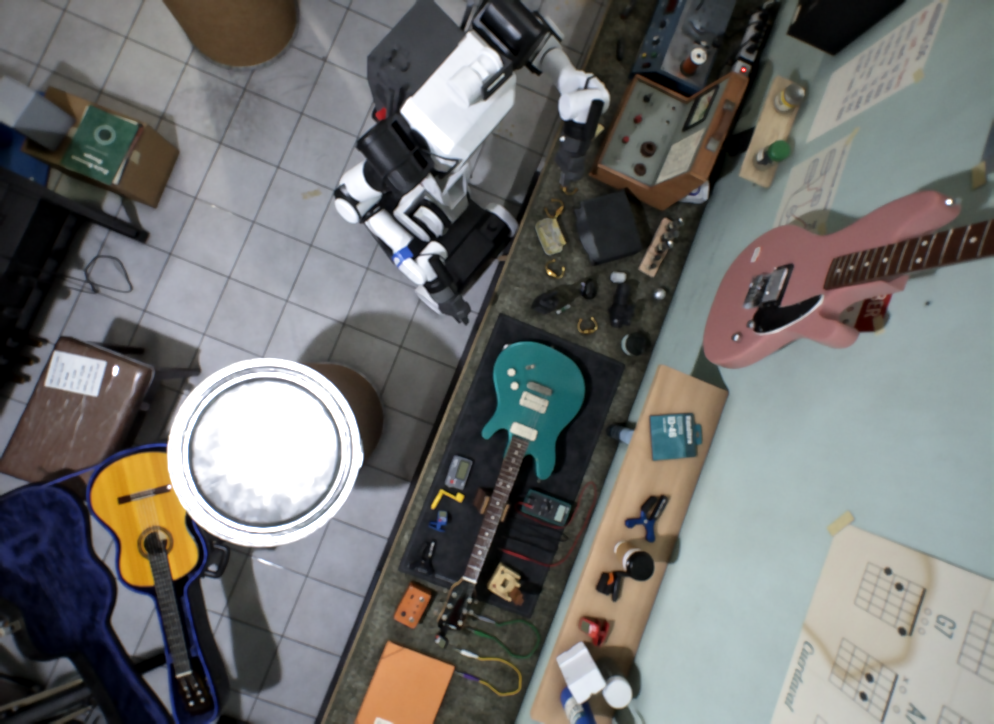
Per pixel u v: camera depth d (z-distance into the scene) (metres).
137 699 1.678
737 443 1.088
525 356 1.602
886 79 1.088
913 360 0.769
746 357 0.983
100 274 2.309
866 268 0.746
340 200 1.277
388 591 1.583
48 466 1.792
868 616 0.685
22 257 2.087
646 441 1.165
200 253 2.353
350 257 2.414
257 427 1.470
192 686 1.732
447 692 1.584
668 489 1.165
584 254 1.690
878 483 0.746
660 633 1.088
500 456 1.630
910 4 1.113
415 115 1.059
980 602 0.575
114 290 2.159
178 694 1.762
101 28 2.361
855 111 1.145
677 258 1.719
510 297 1.661
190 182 2.364
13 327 2.169
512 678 1.604
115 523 1.723
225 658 2.280
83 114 2.050
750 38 1.738
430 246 1.389
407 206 2.108
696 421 1.178
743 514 0.987
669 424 1.165
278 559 2.321
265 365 1.487
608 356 1.681
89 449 1.806
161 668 2.255
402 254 1.343
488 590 1.607
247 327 2.357
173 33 2.389
